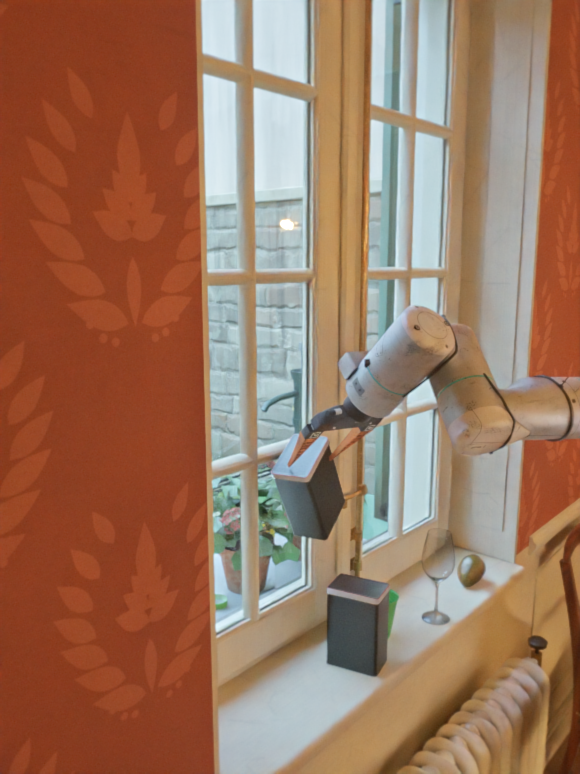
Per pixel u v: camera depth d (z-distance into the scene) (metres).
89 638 0.875
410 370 1.068
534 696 1.730
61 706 0.855
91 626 0.875
